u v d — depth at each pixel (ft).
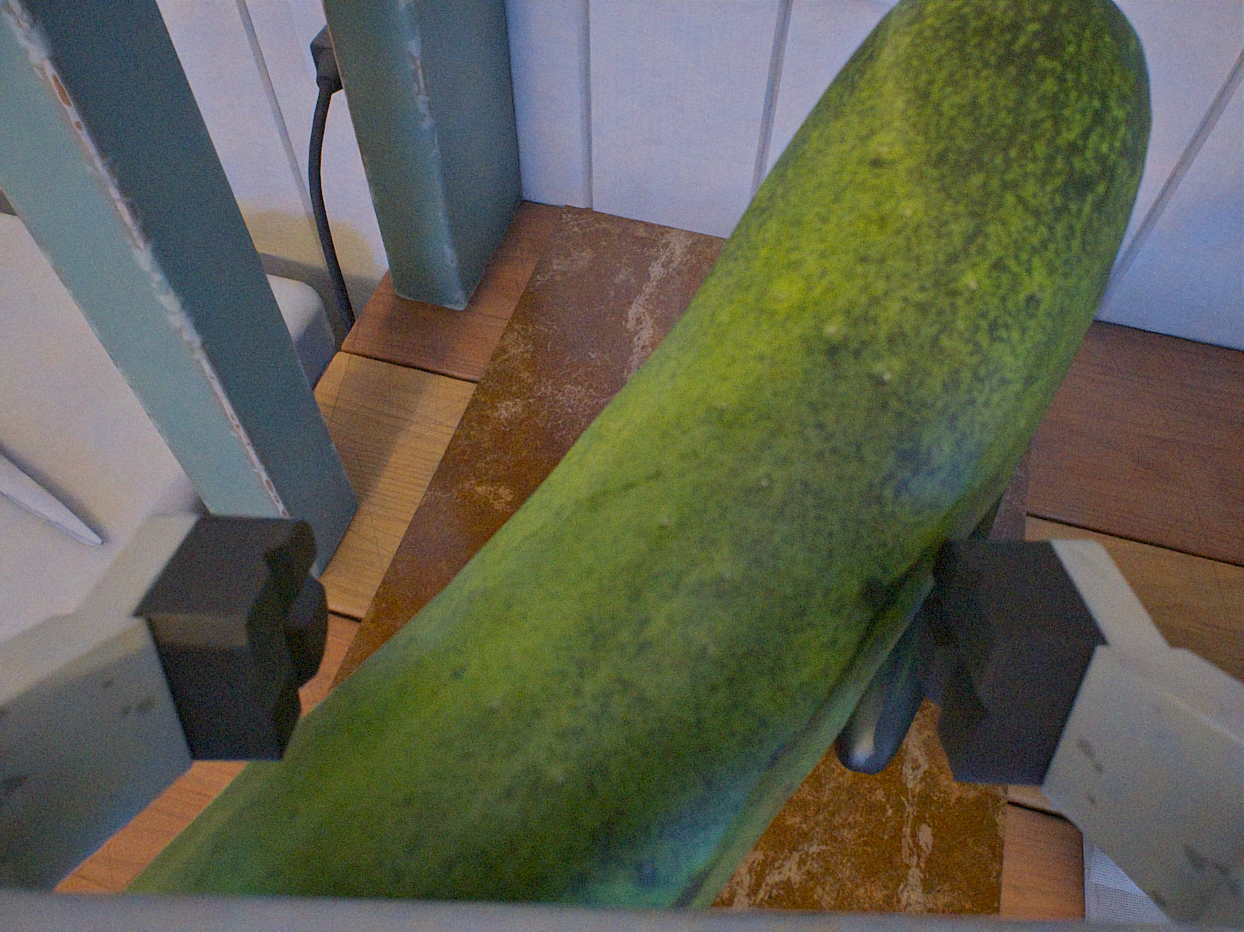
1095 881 1.088
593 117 1.578
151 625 0.265
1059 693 0.274
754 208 0.346
